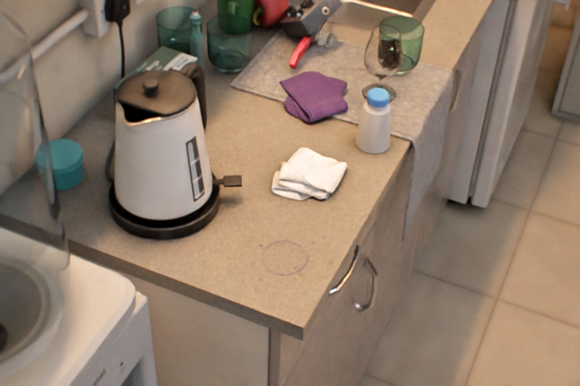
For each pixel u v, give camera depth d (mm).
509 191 2827
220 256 1376
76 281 1193
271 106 1670
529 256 2615
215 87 1709
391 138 1611
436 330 2394
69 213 1435
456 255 2607
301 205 1469
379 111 1529
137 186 1353
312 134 1611
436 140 1815
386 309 2188
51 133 1548
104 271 1208
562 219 2739
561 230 2703
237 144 1582
